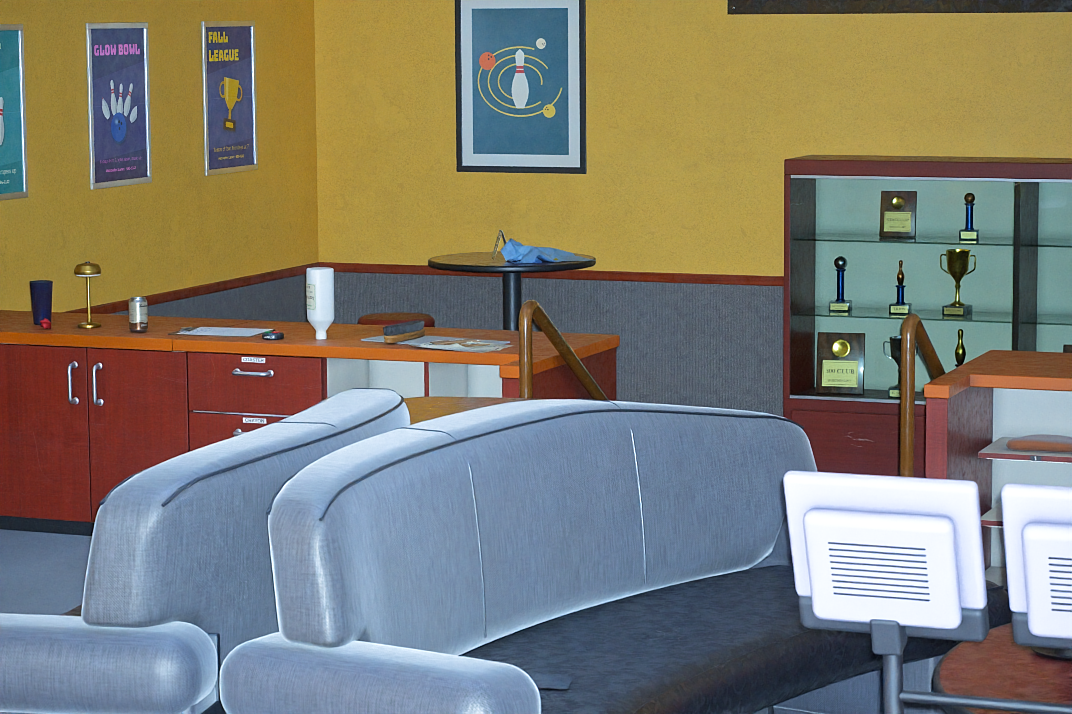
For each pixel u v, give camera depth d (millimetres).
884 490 4366
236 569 5781
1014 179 11892
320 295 9402
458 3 13222
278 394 9354
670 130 12908
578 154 13089
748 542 6897
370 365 9598
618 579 6516
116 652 5535
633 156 12993
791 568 6904
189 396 9486
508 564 6129
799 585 4513
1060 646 4386
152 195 12137
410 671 5250
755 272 12834
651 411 6668
